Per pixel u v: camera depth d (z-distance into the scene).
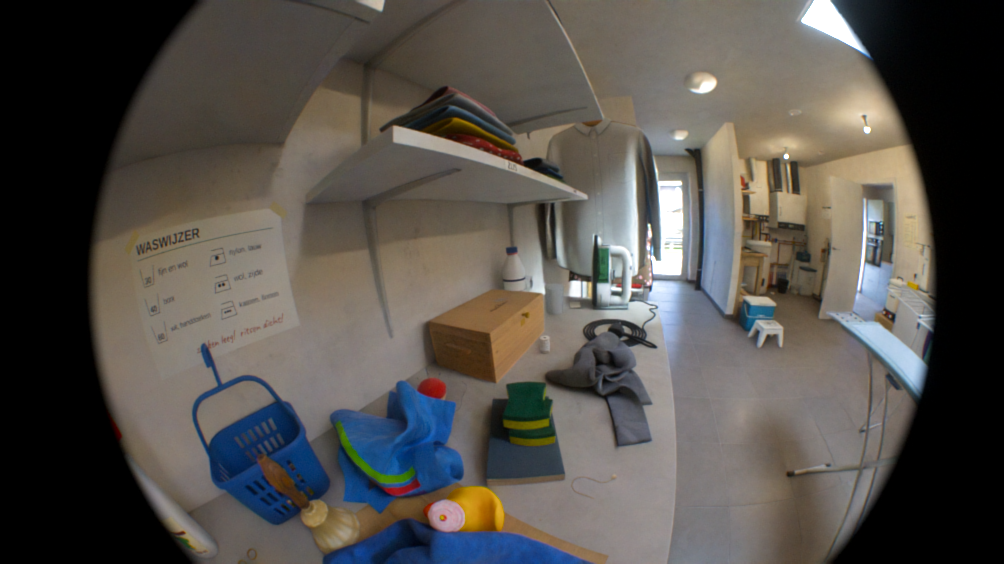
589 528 0.191
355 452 0.241
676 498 0.715
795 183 2.193
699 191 3.199
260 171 0.235
